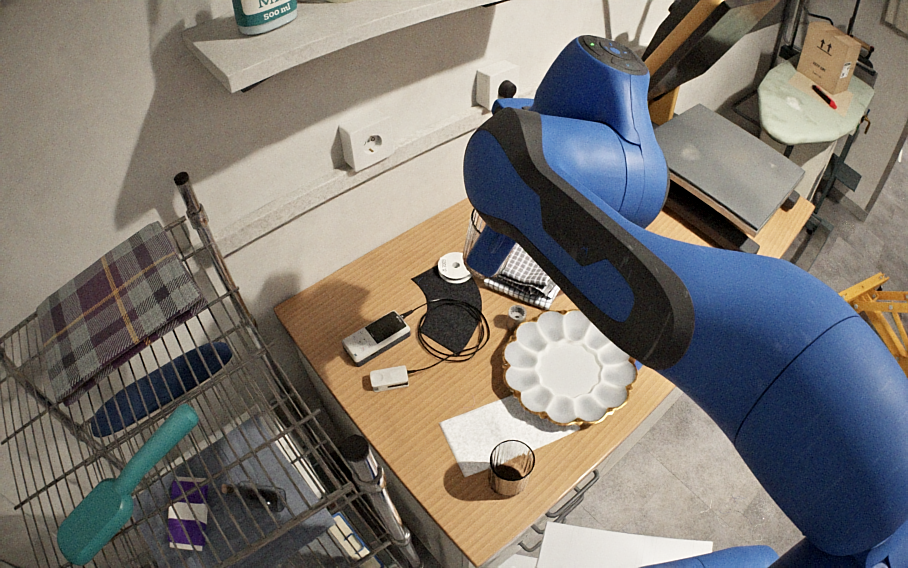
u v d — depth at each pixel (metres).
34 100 0.479
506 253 0.552
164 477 0.718
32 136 0.505
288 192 0.898
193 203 0.707
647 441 1.632
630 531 1.427
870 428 0.170
